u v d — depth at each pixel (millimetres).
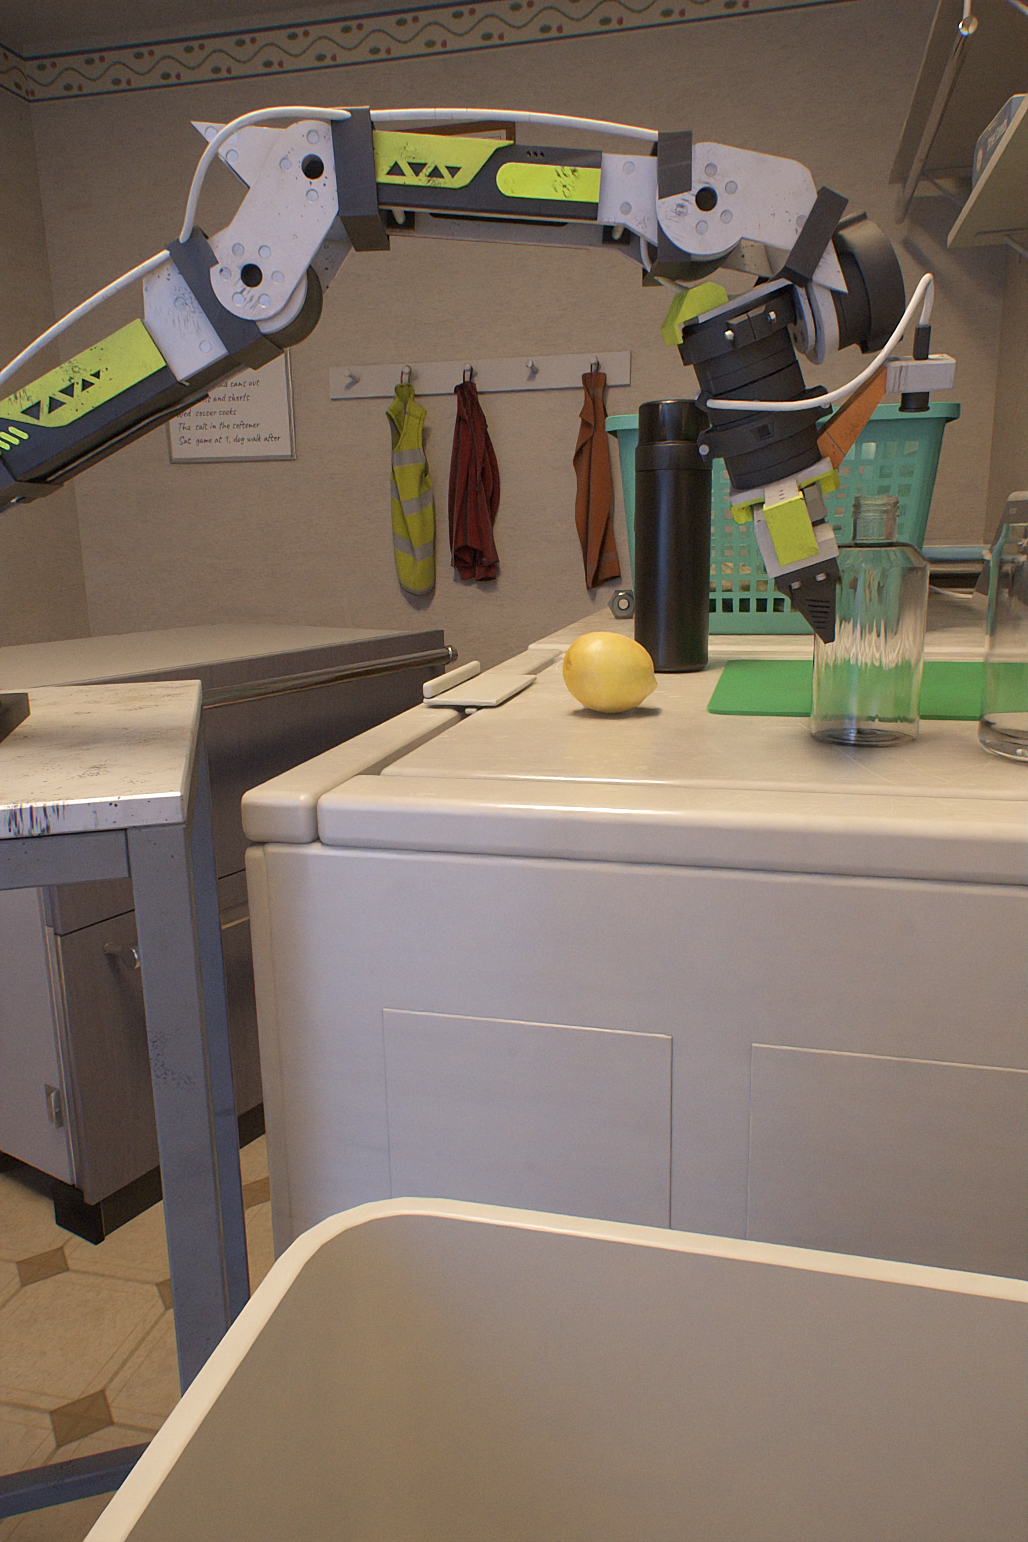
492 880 566
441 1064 596
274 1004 615
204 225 3225
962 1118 532
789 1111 553
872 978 529
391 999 596
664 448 958
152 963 539
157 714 745
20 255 3245
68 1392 1367
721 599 1316
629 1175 583
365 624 3378
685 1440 307
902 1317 286
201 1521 245
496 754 669
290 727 1863
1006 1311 279
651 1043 563
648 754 661
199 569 3472
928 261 2797
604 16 2853
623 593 1558
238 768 1773
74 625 3534
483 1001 582
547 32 2893
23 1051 1674
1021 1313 278
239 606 3467
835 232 608
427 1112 605
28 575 3316
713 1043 556
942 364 597
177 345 598
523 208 580
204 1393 252
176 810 526
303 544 3369
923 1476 292
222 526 3420
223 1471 254
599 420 2983
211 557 3453
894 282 593
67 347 3413
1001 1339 281
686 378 2996
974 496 2890
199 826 911
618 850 546
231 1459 258
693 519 972
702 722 761
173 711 756
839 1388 294
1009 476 2593
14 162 3213
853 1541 300
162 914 535
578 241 638
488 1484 325
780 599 1396
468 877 569
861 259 591
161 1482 230
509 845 559
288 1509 285
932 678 920
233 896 1794
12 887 516
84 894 1554
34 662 1813
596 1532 319
